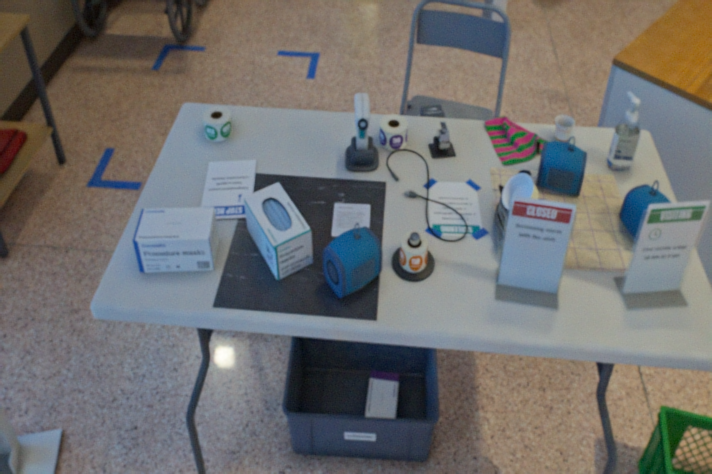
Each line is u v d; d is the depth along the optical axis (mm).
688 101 2030
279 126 1975
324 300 1500
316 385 2268
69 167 3109
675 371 2312
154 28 4058
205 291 1521
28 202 2936
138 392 2254
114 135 3285
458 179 1802
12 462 2004
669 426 1944
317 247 1618
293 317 1468
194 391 1806
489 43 2491
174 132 1954
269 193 1618
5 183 2730
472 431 2151
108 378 2293
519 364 2333
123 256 1600
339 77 3663
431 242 1633
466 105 2598
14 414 2195
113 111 3432
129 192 2983
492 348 1441
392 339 1456
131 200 2945
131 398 2238
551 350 1426
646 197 1584
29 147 2901
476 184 1786
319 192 1761
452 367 2325
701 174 2087
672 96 2061
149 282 1541
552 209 1391
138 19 4140
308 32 4022
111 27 4067
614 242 1631
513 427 2161
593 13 4194
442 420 2179
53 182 3032
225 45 3911
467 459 2083
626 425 2166
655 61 2144
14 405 2219
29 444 2101
